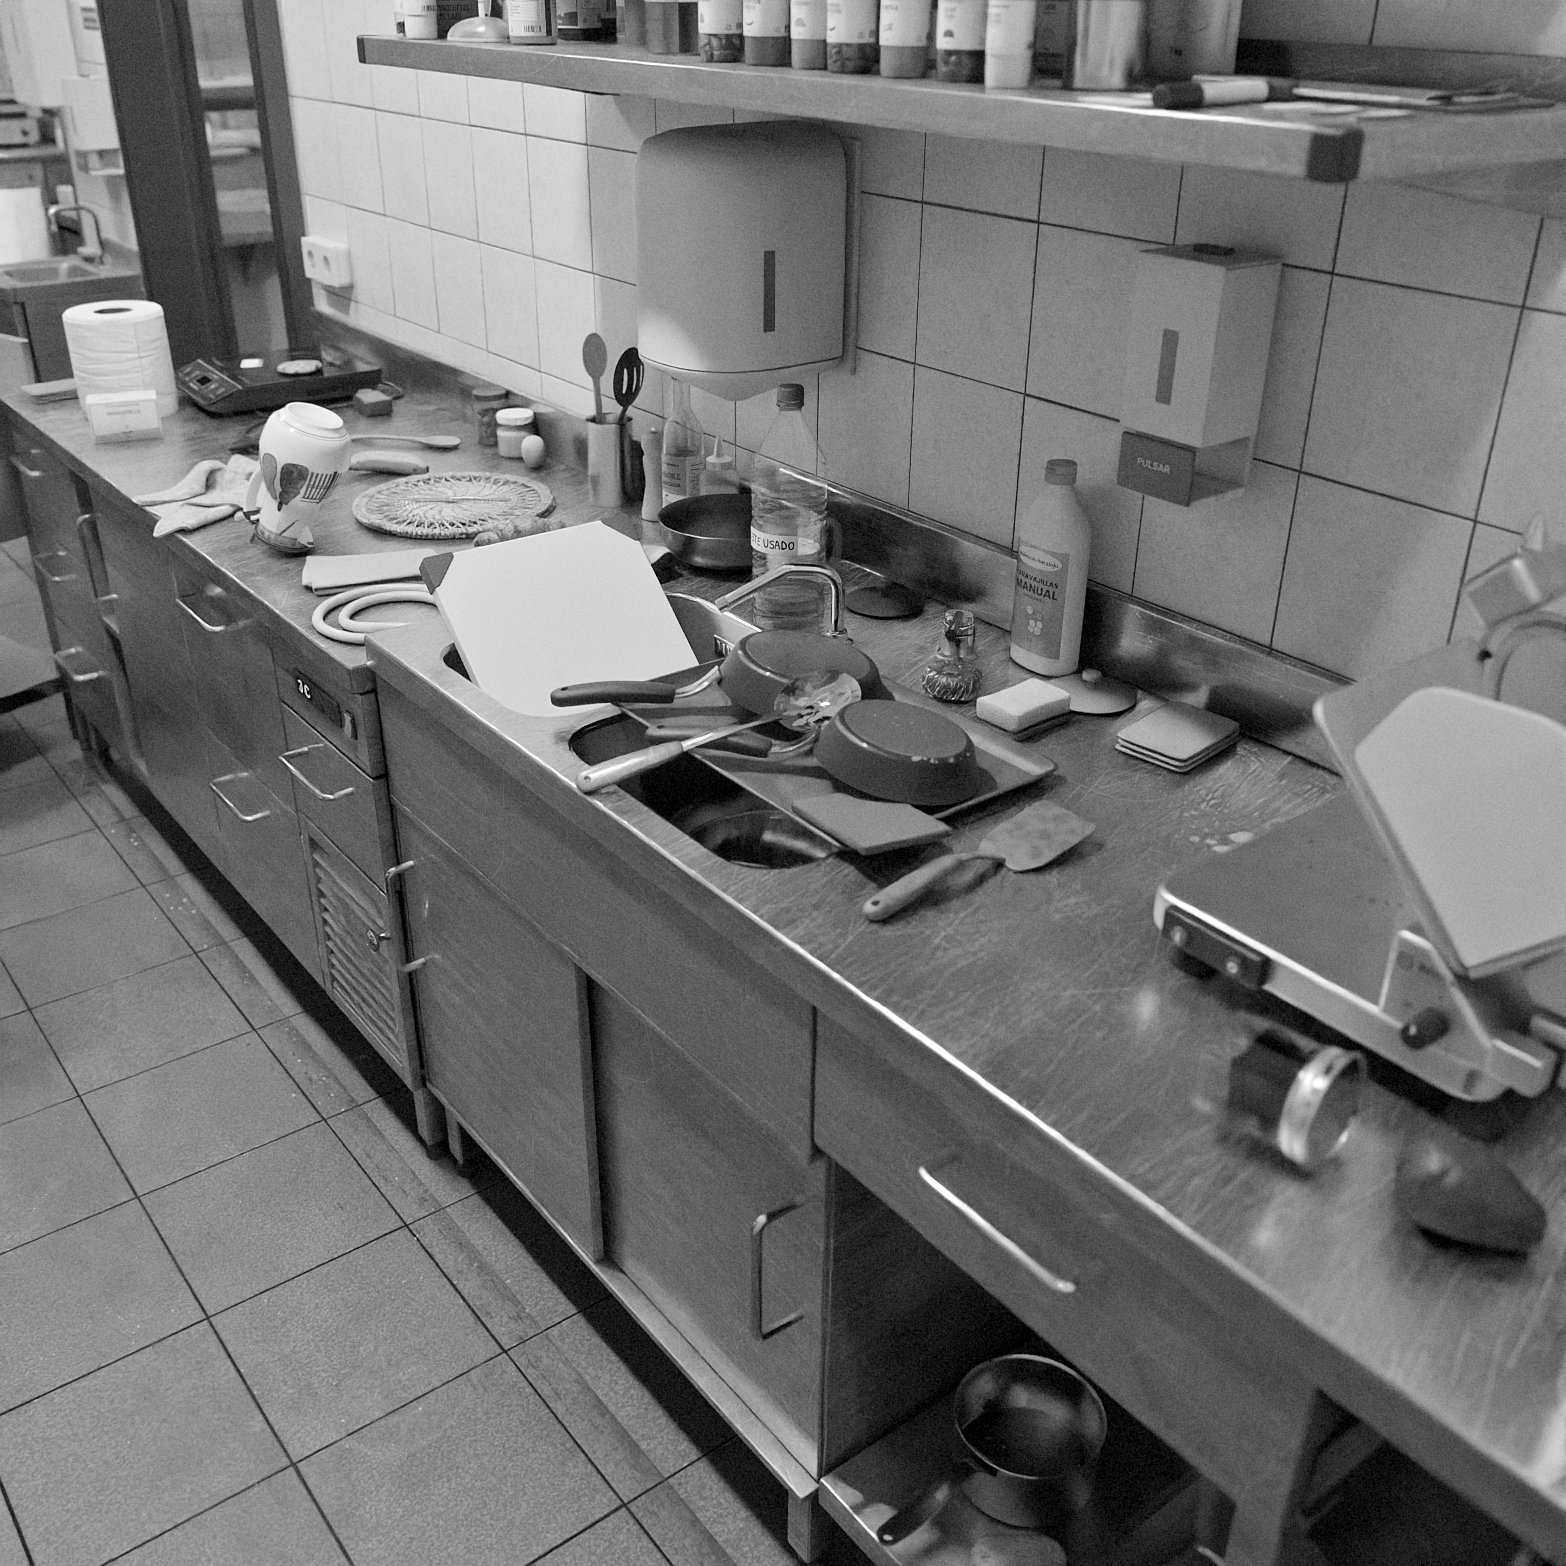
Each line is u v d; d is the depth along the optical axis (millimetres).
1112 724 1779
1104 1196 1128
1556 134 1221
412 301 3165
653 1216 1873
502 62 1884
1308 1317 1003
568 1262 2257
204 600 2486
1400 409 1516
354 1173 2417
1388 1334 990
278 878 2603
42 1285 2205
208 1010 2785
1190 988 1323
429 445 2903
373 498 2601
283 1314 2164
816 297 2035
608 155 2465
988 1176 1256
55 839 3315
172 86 4150
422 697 1892
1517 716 1014
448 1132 2388
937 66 1421
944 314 1974
